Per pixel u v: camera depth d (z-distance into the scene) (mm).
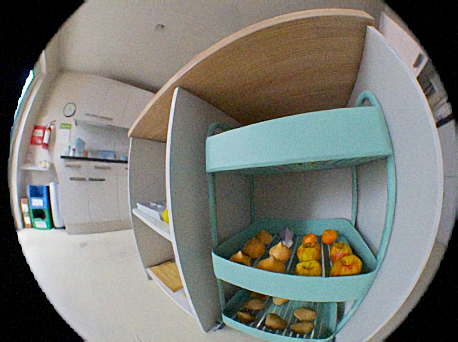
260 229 527
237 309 300
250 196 517
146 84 1710
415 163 54
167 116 424
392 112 92
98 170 929
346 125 130
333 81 226
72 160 619
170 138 262
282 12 605
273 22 110
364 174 271
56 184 466
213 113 396
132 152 545
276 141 190
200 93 322
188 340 153
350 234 273
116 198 1107
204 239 319
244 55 195
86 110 807
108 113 1134
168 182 256
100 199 919
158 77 1636
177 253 241
